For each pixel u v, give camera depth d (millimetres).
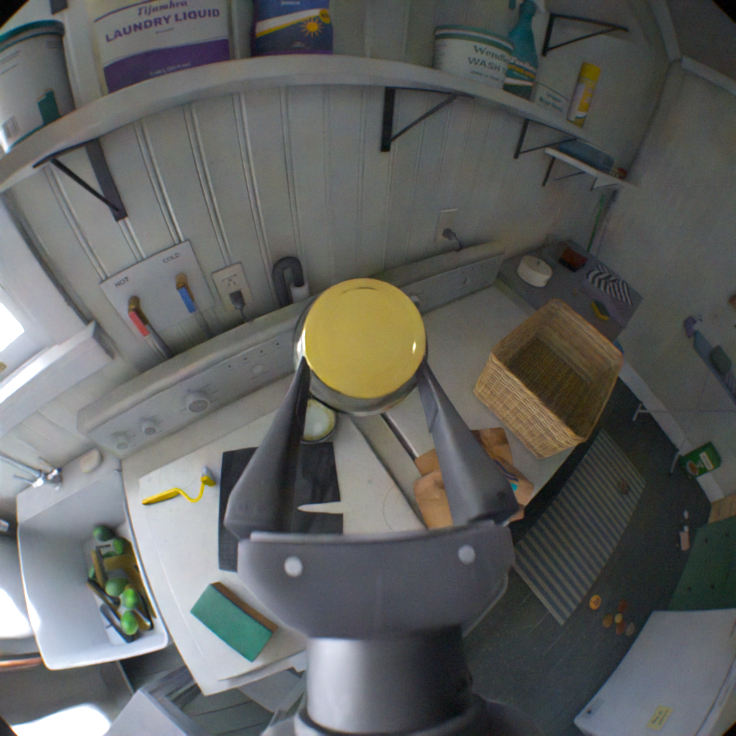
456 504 112
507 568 76
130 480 504
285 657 329
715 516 1019
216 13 104
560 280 1098
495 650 891
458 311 889
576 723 463
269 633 325
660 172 946
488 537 84
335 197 527
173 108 231
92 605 460
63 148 108
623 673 566
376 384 165
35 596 268
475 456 116
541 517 1305
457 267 785
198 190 361
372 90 363
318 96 335
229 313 598
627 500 1316
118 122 139
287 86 296
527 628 944
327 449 577
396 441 624
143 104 108
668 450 1525
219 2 95
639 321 1626
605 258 1688
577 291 1064
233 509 91
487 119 516
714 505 1110
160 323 490
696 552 907
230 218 437
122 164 245
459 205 736
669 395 1537
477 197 744
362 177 519
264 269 570
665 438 1593
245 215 450
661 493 1319
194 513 470
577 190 1015
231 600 355
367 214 607
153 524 439
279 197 461
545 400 696
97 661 230
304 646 346
